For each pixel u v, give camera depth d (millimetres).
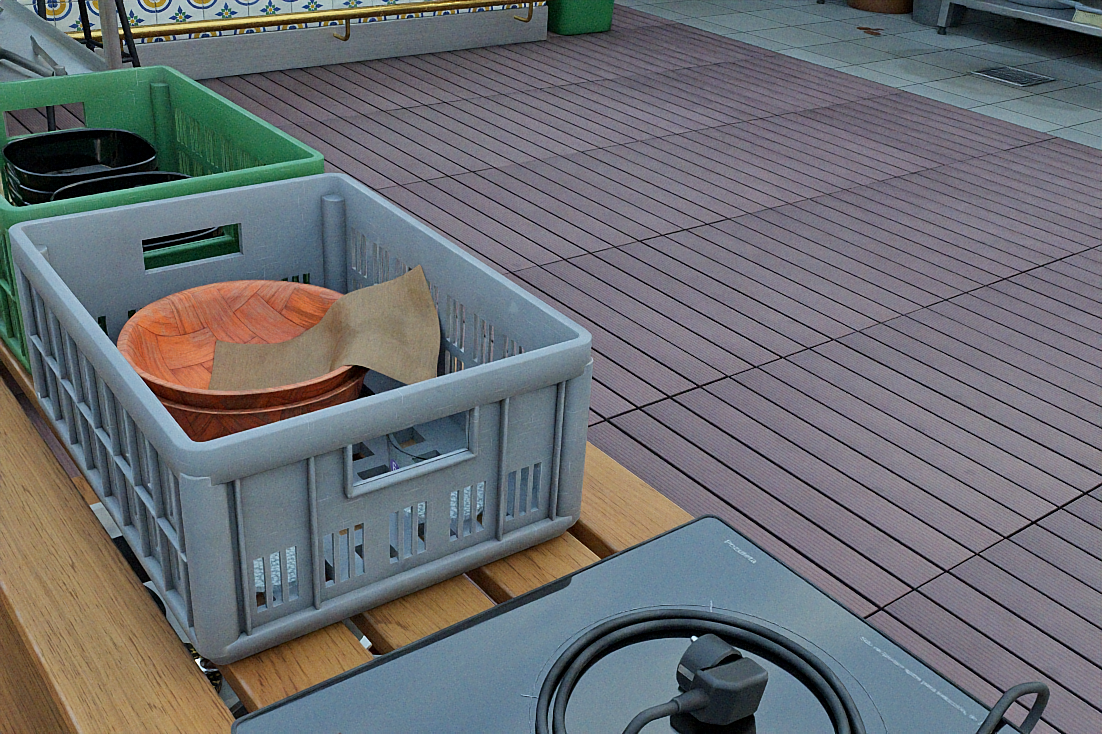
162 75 1392
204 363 1026
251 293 1048
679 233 2843
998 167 3458
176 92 1374
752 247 2790
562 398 825
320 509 745
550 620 719
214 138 1324
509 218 2867
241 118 1248
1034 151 3627
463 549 839
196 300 1027
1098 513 1869
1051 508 1875
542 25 4549
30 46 1973
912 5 5506
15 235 923
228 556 711
